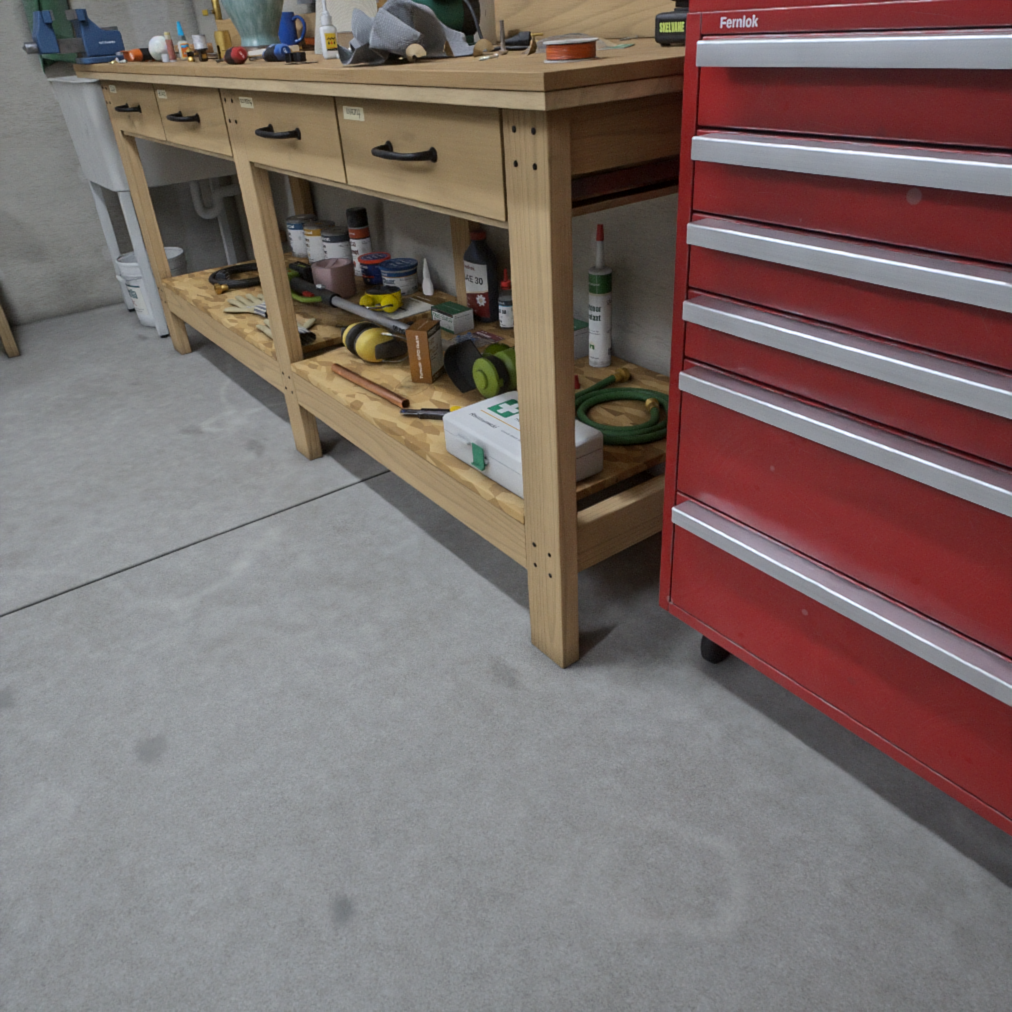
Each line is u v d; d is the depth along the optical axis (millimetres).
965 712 926
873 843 1078
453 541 1757
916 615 934
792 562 1035
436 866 1087
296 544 1784
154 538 1840
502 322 2090
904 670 975
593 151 1046
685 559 1233
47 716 1373
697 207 986
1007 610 843
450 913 1029
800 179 863
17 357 2967
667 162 1220
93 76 2353
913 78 739
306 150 1497
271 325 1996
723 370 1048
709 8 880
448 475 1496
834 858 1062
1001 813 937
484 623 1514
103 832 1166
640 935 990
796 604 1080
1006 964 936
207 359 2829
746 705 1301
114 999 962
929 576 903
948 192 748
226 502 1961
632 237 1734
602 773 1202
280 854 1117
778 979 936
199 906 1058
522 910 1027
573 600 1339
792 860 1064
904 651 965
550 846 1103
